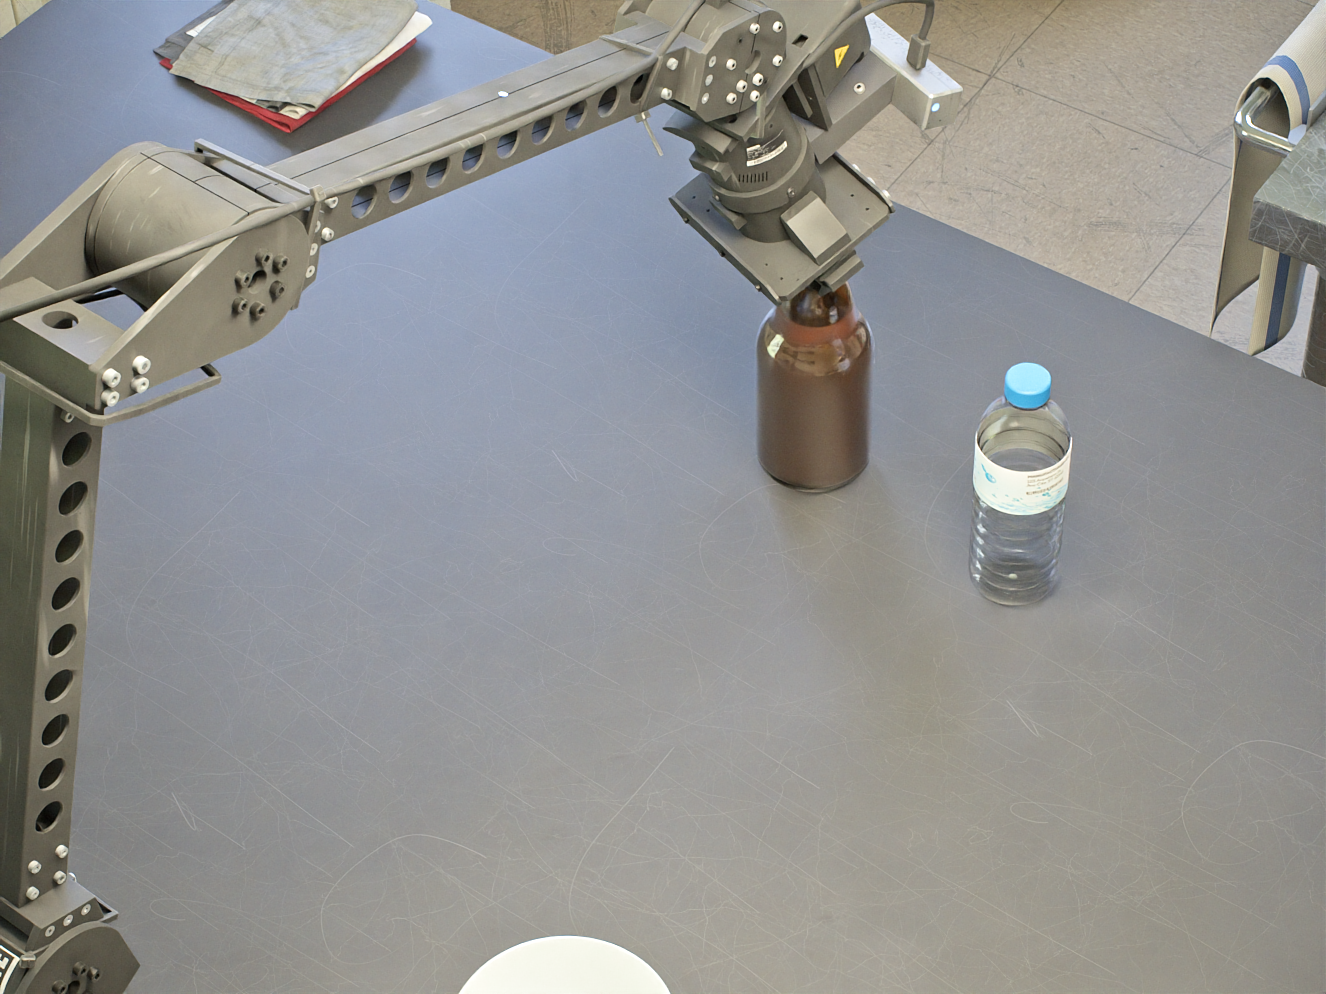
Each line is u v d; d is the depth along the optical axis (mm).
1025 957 1799
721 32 1707
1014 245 3442
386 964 1808
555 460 2074
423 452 2083
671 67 1704
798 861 1849
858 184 1880
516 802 1884
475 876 1848
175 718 1935
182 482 2070
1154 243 3438
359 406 2113
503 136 1652
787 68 1791
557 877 1846
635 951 1809
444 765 1905
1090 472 2054
